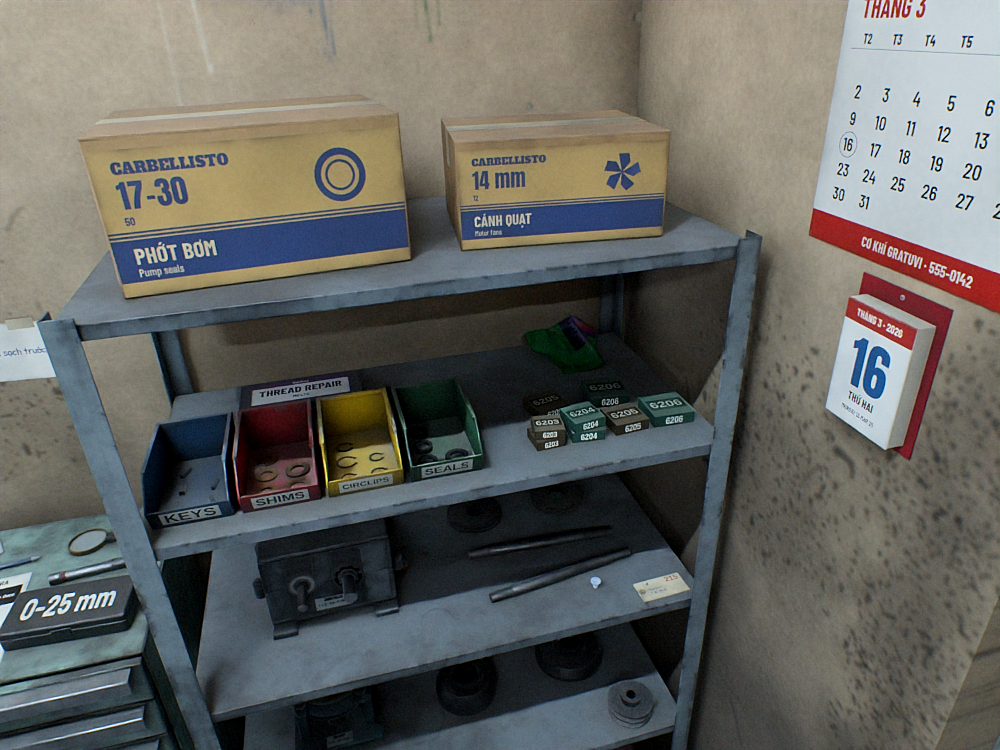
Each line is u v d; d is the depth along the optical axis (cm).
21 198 106.8
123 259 77.5
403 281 82.2
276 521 91.9
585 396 118.3
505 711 139.7
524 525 138.7
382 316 131.4
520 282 84.9
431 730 136.4
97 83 102.9
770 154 92.1
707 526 112.4
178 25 102.5
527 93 120.4
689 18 105.7
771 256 95.2
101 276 87.5
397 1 108.8
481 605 120.1
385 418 110.7
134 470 131.6
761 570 109.6
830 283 84.8
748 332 97.2
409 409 111.1
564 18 116.6
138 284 79.2
